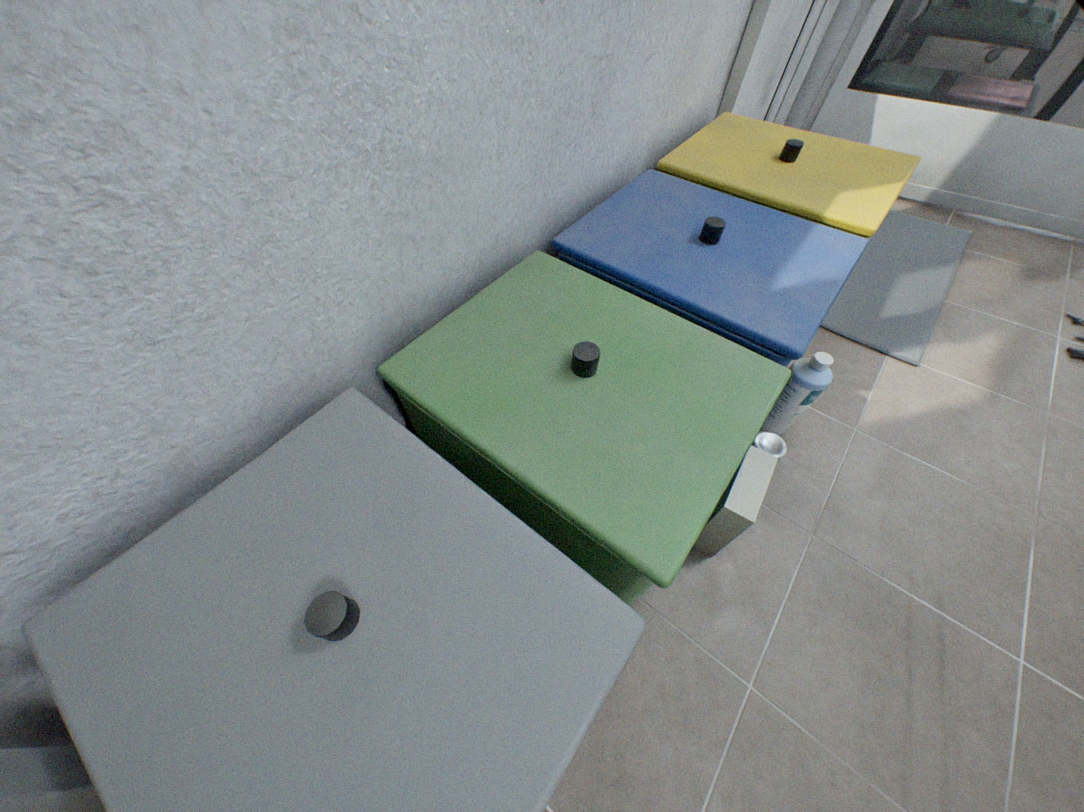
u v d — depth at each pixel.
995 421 0.989
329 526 0.333
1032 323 1.180
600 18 0.469
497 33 0.376
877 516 0.851
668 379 0.423
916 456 0.933
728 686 0.682
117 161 0.235
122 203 0.245
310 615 0.272
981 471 0.913
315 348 0.395
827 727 0.654
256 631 0.290
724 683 0.684
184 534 0.330
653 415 0.397
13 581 0.304
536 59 0.426
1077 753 0.641
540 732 0.257
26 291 0.234
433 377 0.425
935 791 0.616
